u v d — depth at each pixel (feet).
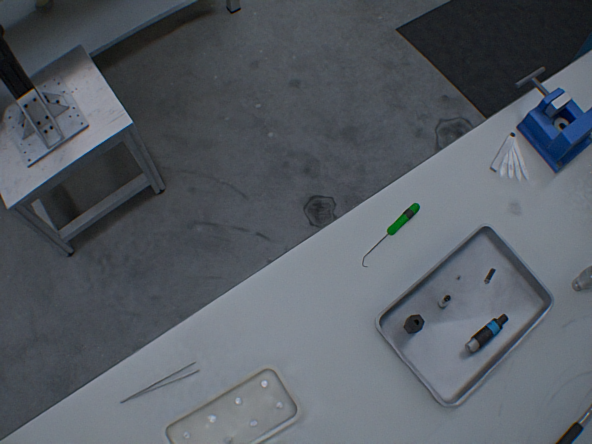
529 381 2.565
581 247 2.836
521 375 2.576
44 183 4.427
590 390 2.544
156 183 5.853
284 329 2.639
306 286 2.719
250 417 2.473
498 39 7.076
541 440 2.453
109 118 4.649
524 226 2.870
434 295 2.715
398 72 6.782
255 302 2.682
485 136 3.067
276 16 7.074
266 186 6.146
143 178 5.644
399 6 7.227
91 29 6.160
